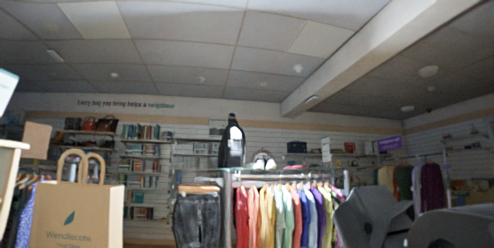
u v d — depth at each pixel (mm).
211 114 3961
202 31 2081
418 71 2362
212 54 2527
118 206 671
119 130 3551
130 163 3281
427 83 2701
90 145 3208
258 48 2391
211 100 4023
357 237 175
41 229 516
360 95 3388
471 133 3050
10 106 3195
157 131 3484
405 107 3819
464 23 1435
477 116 3014
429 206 2150
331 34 2067
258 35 2152
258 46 2355
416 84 2782
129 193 3173
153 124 3696
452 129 3494
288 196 1654
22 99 3273
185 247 1626
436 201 2185
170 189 3507
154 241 3252
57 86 3202
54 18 1625
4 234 1188
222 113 4006
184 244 1631
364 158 4378
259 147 3976
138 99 3757
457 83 2580
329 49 2347
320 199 1667
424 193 2171
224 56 2576
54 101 3412
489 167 2826
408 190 2605
